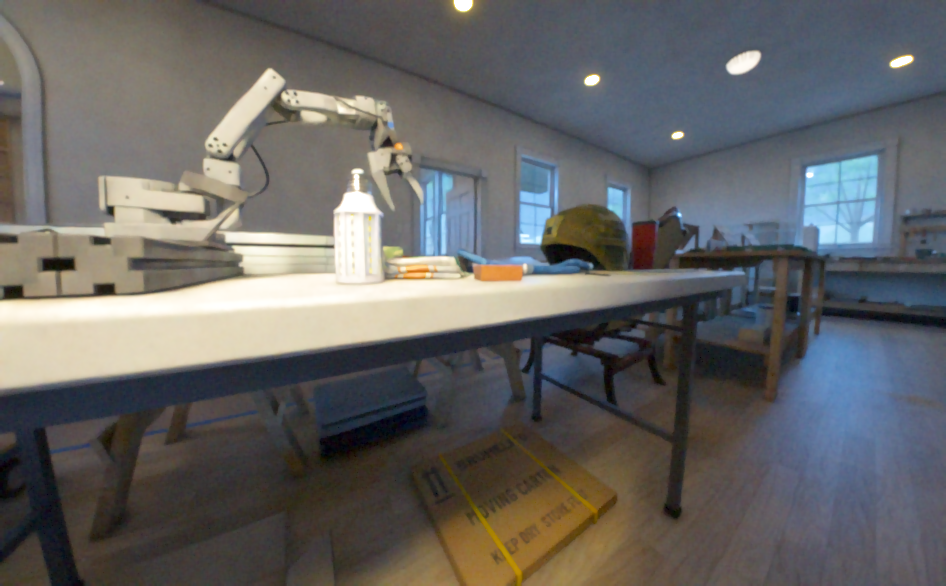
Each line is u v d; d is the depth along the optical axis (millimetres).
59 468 859
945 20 2041
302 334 167
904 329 2805
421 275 343
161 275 186
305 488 856
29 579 524
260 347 156
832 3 2029
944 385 1452
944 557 568
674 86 3247
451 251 4412
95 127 1822
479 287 244
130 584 407
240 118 308
